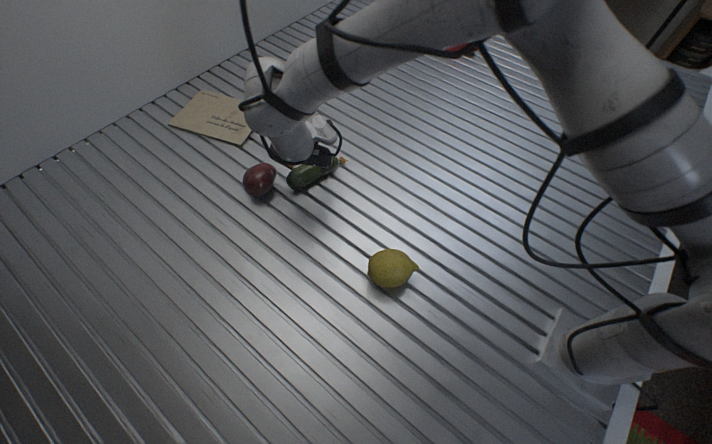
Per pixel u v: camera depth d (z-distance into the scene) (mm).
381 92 1001
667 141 269
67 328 603
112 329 604
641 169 286
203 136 883
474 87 1024
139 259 682
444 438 523
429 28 284
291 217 746
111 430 520
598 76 288
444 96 996
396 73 1056
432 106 970
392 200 778
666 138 269
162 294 654
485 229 739
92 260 678
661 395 1339
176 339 597
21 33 672
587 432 531
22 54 689
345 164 837
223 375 566
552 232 738
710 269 353
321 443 516
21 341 589
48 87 752
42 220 728
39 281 651
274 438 518
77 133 849
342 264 685
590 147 301
